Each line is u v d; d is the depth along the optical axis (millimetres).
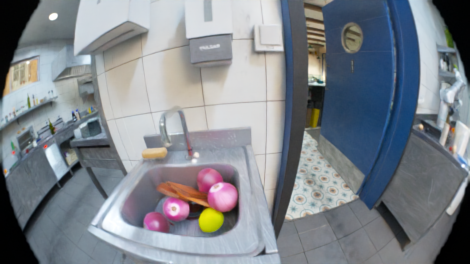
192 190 356
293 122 411
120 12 187
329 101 1495
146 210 324
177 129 466
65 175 1292
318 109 2499
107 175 1522
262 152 516
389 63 529
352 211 871
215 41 271
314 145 2036
